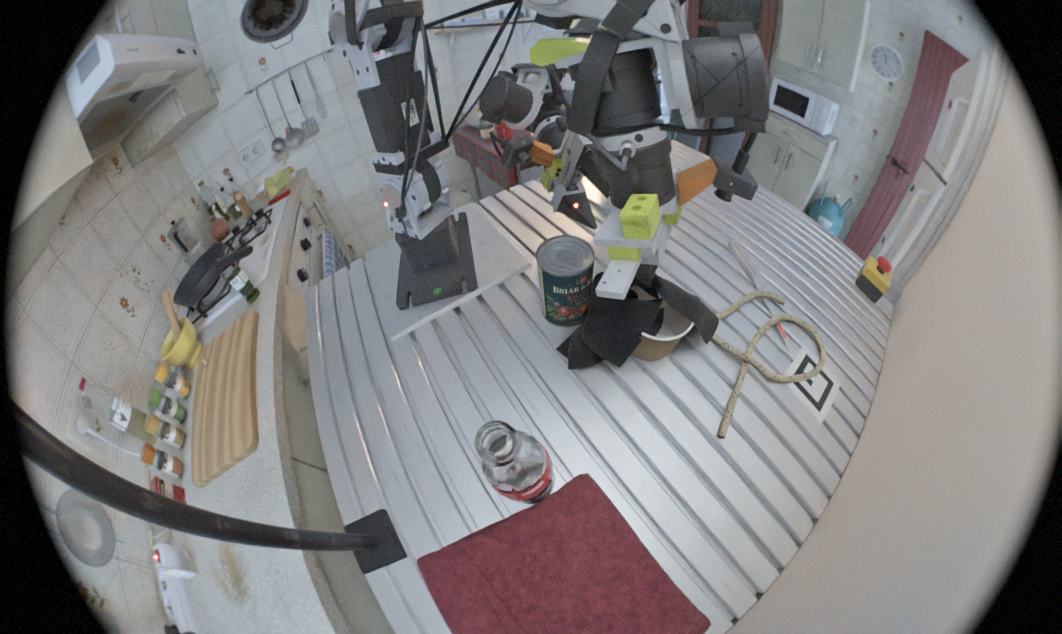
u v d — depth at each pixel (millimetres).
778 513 219
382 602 194
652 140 179
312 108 944
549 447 313
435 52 1091
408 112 267
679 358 353
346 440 311
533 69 331
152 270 432
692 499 250
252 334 426
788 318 359
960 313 115
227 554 187
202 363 386
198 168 695
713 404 323
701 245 488
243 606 142
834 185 1421
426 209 364
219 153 743
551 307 366
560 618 181
